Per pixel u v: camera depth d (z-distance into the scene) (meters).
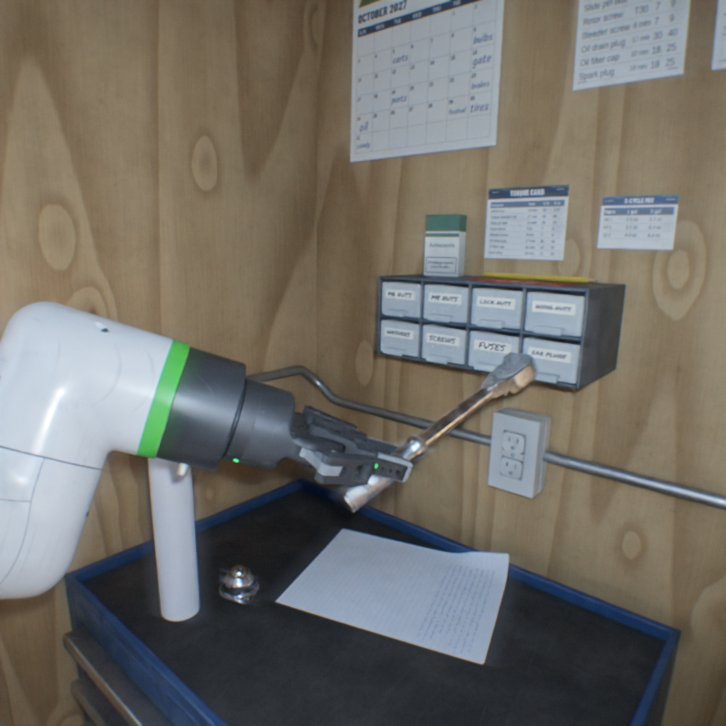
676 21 0.596
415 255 0.887
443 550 0.846
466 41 0.765
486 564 0.793
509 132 0.750
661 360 0.667
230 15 0.814
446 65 0.791
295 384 1.047
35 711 0.747
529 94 0.723
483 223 0.799
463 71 0.775
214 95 0.817
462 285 0.786
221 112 0.831
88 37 0.667
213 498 0.938
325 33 0.938
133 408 0.408
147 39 0.724
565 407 0.759
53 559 0.388
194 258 0.837
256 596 0.724
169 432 0.422
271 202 0.933
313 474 1.127
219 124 0.832
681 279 0.639
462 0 0.758
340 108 0.942
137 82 0.724
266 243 0.939
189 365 0.435
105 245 0.729
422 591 0.741
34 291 0.670
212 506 0.939
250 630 0.657
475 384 0.850
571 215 0.713
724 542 0.649
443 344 0.705
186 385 0.424
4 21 0.595
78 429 0.397
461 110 0.787
